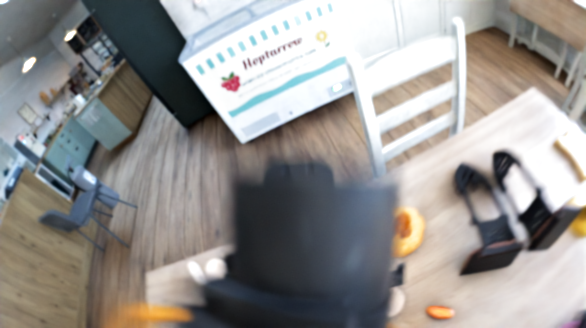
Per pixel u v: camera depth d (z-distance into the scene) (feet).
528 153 1.116
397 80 1.717
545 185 0.951
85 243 5.813
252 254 0.193
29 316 2.444
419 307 0.947
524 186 1.027
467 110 4.274
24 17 4.434
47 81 9.606
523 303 0.689
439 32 5.512
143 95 11.072
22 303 2.440
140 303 4.183
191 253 4.609
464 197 1.064
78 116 7.547
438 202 1.236
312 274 0.174
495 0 4.883
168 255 4.784
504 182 1.043
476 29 5.754
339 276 0.175
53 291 3.689
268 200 0.191
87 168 10.724
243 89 4.766
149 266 4.768
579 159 0.840
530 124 1.209
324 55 4.683
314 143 5.258
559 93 3.363
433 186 1.306
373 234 0.188
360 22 4.934
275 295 0.177
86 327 4.093
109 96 8.201
